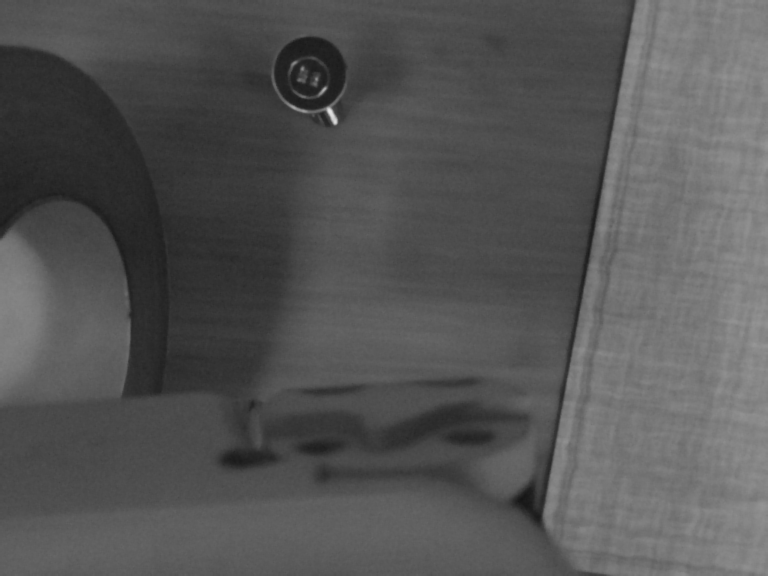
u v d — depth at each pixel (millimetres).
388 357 225
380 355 225
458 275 222
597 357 224
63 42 213
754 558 232
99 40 213
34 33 213
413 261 222
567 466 227
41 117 134
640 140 216
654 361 224
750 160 218
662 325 223
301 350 224
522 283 223
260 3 213
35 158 133
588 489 228
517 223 221
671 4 212
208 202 219
